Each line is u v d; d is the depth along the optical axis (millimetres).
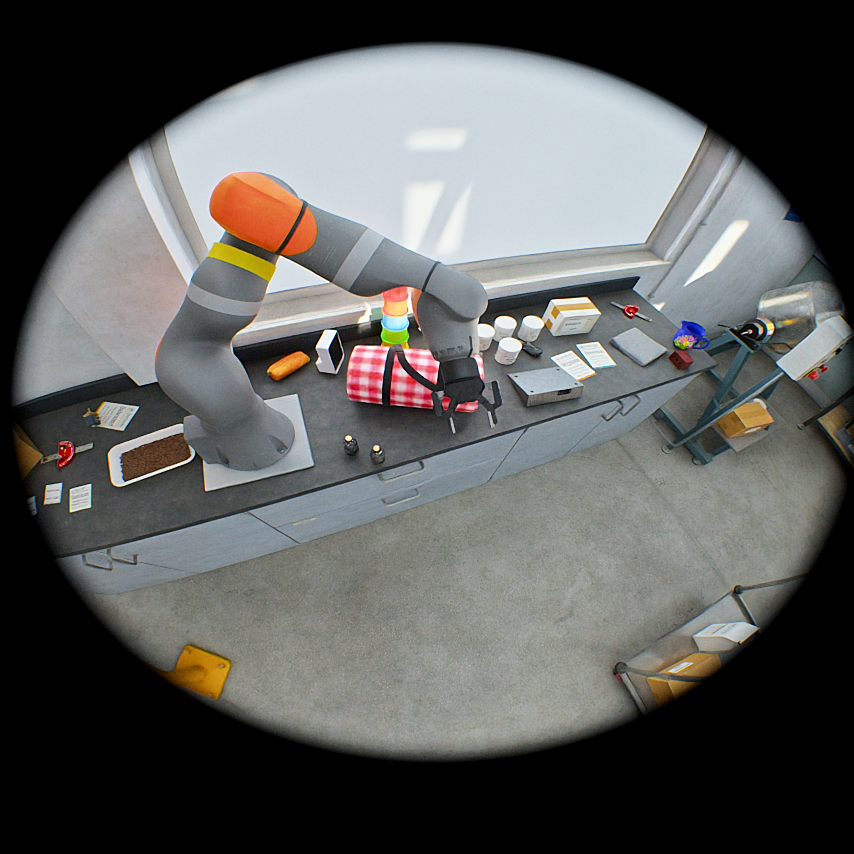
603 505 1959
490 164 1079
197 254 977
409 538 1774
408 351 1082
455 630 1531
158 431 1024
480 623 1556
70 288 691
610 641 1528
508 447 1430
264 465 1002
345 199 1025
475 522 1850
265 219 518
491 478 1800
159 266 753
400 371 1035
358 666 1407
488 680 1407
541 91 898
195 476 985
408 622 1538
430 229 1228
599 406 1396
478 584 1664
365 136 881
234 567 1609
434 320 683
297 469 1018
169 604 1466
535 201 1269
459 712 1317
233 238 625
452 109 885
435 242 1285
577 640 1528
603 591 1674
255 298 662
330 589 1596
